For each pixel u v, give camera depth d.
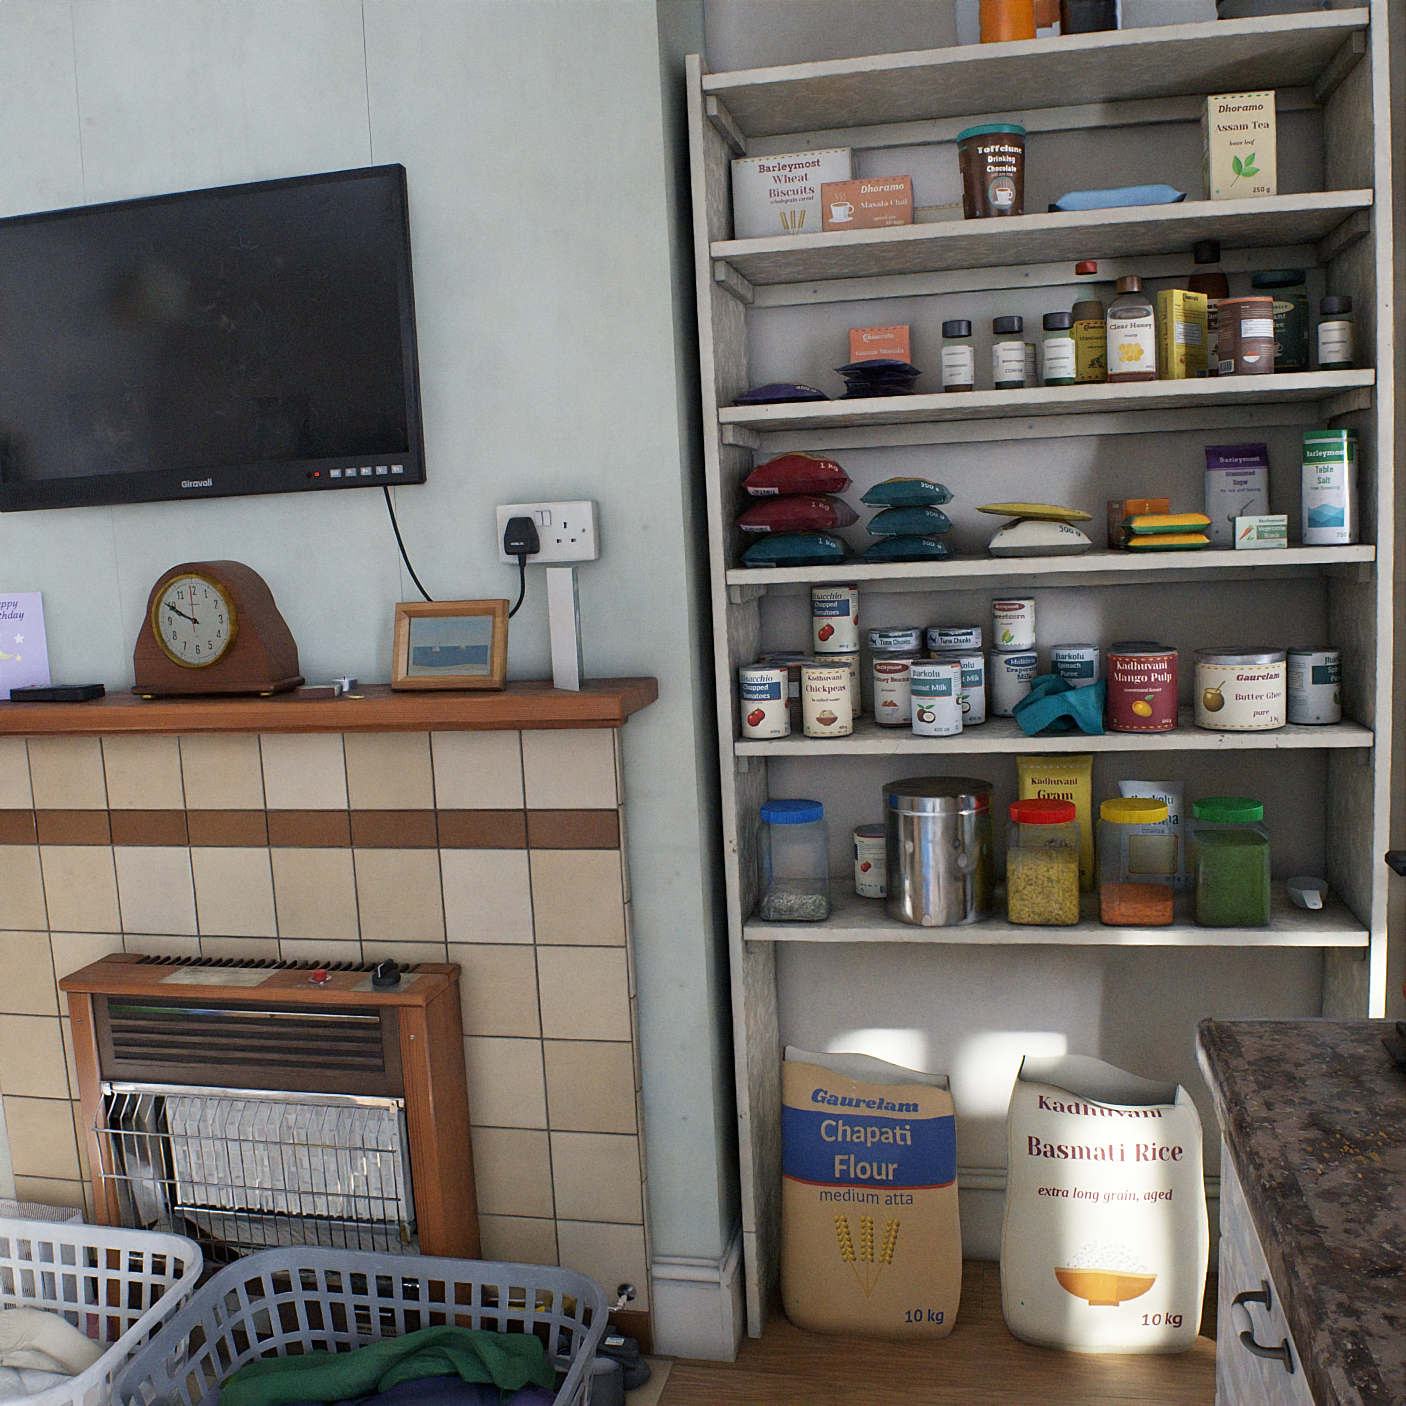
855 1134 2.155
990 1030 2.345
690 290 2.065
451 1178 2.071
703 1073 2.092
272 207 1.954
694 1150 2.113
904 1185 2.128
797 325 2.254
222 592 1.986
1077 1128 2.063
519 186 1.967
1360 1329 0.659
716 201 2.038
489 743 2.061
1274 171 1.839
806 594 2.290
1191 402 2.023
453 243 2.000
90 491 2.079
